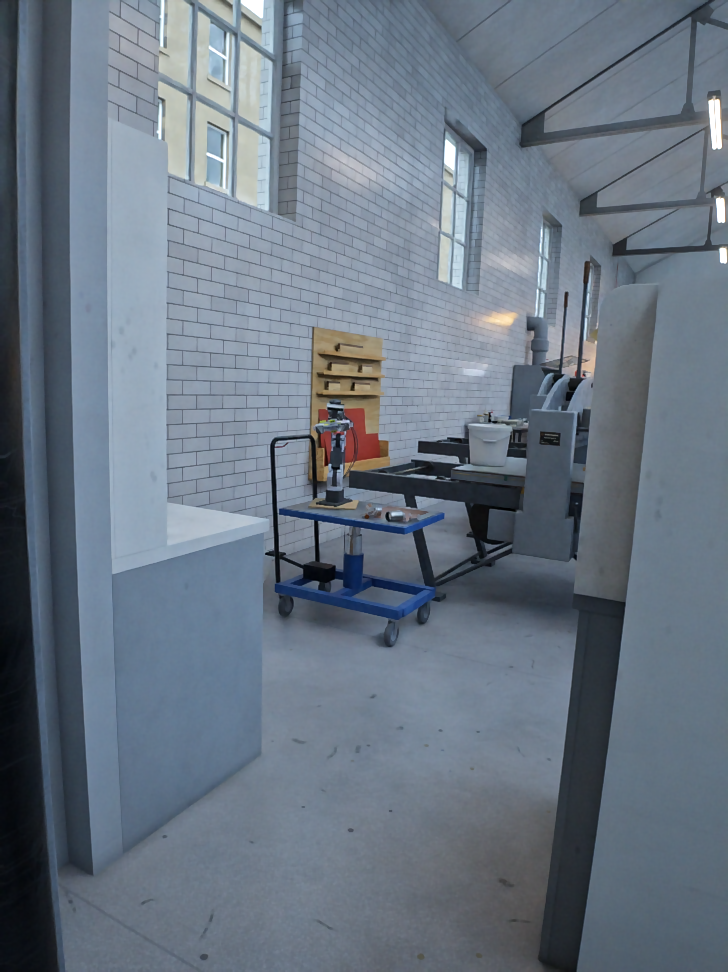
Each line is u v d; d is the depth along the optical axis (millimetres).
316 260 4886
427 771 2252
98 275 1504
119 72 3192
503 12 6391
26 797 270
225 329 4115
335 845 1861
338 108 4896
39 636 339
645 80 8675
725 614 1123
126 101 3254
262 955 1474
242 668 2163
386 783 2173
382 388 6031
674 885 1217
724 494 1102
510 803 2088
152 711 1821
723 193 9947
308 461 5107
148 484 1719
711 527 1118
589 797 1384
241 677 2163
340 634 3470
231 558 2051
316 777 2190
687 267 18150
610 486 1265
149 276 1639
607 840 1271
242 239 4150
